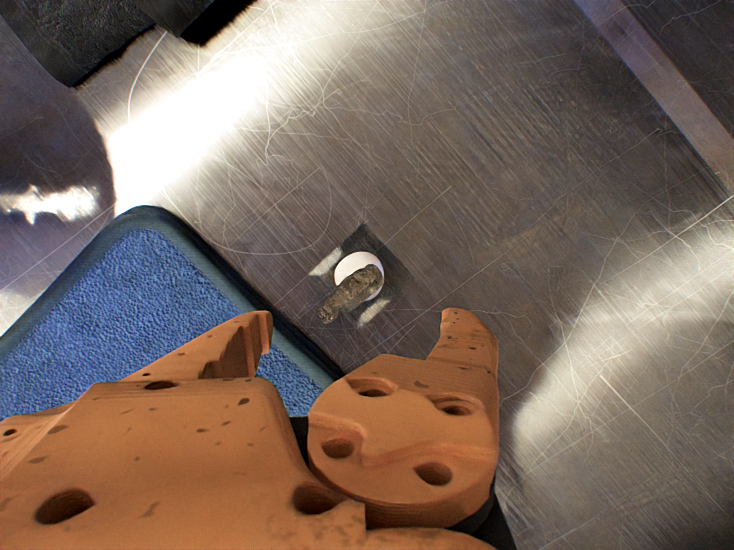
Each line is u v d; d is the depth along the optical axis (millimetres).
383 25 180
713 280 184
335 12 180
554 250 185
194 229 190
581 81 179
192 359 94
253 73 184
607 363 189
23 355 192
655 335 187
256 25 182
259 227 189
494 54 179
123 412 51
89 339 191
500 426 193
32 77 187
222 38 183
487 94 181
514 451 194
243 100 185
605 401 190
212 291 187
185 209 190
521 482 195
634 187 182
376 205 186
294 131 185
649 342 187
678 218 182
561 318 188
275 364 188
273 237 189
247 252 190
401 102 182
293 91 184
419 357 191
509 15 178
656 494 193
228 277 186
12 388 194
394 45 181
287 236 189
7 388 194
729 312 185
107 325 190
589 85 179
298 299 191
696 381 188
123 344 190
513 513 196
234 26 182
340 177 186
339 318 191
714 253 183
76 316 190
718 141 174
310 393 189
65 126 189
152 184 189
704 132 175
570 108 180
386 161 185
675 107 176
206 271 186
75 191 191
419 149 184
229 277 186
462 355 93
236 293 186
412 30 180
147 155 188
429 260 188
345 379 57
